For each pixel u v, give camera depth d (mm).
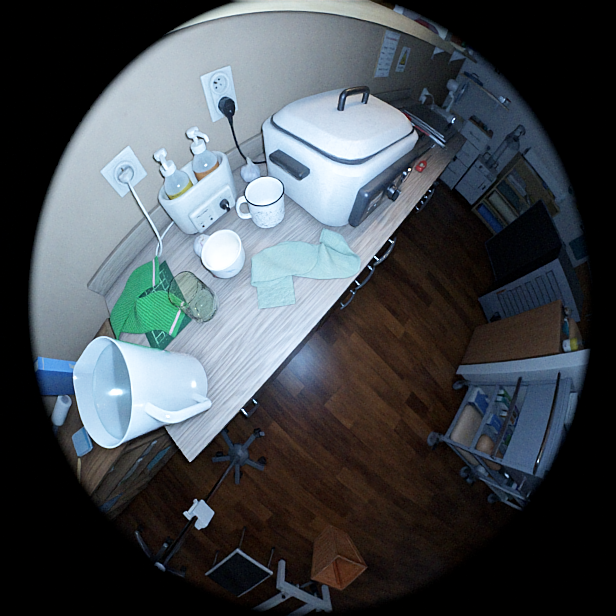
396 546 810
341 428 1078
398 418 1111
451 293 1406
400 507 919
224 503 866
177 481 865
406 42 439
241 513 857
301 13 214
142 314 331
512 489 531
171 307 353
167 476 864
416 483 975
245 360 346
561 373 398
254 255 384
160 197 305
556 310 582
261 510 879
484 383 915
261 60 281
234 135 383
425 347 1260
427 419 1114
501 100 829
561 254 644
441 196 1756
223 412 315
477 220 1737
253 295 382
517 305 1016
